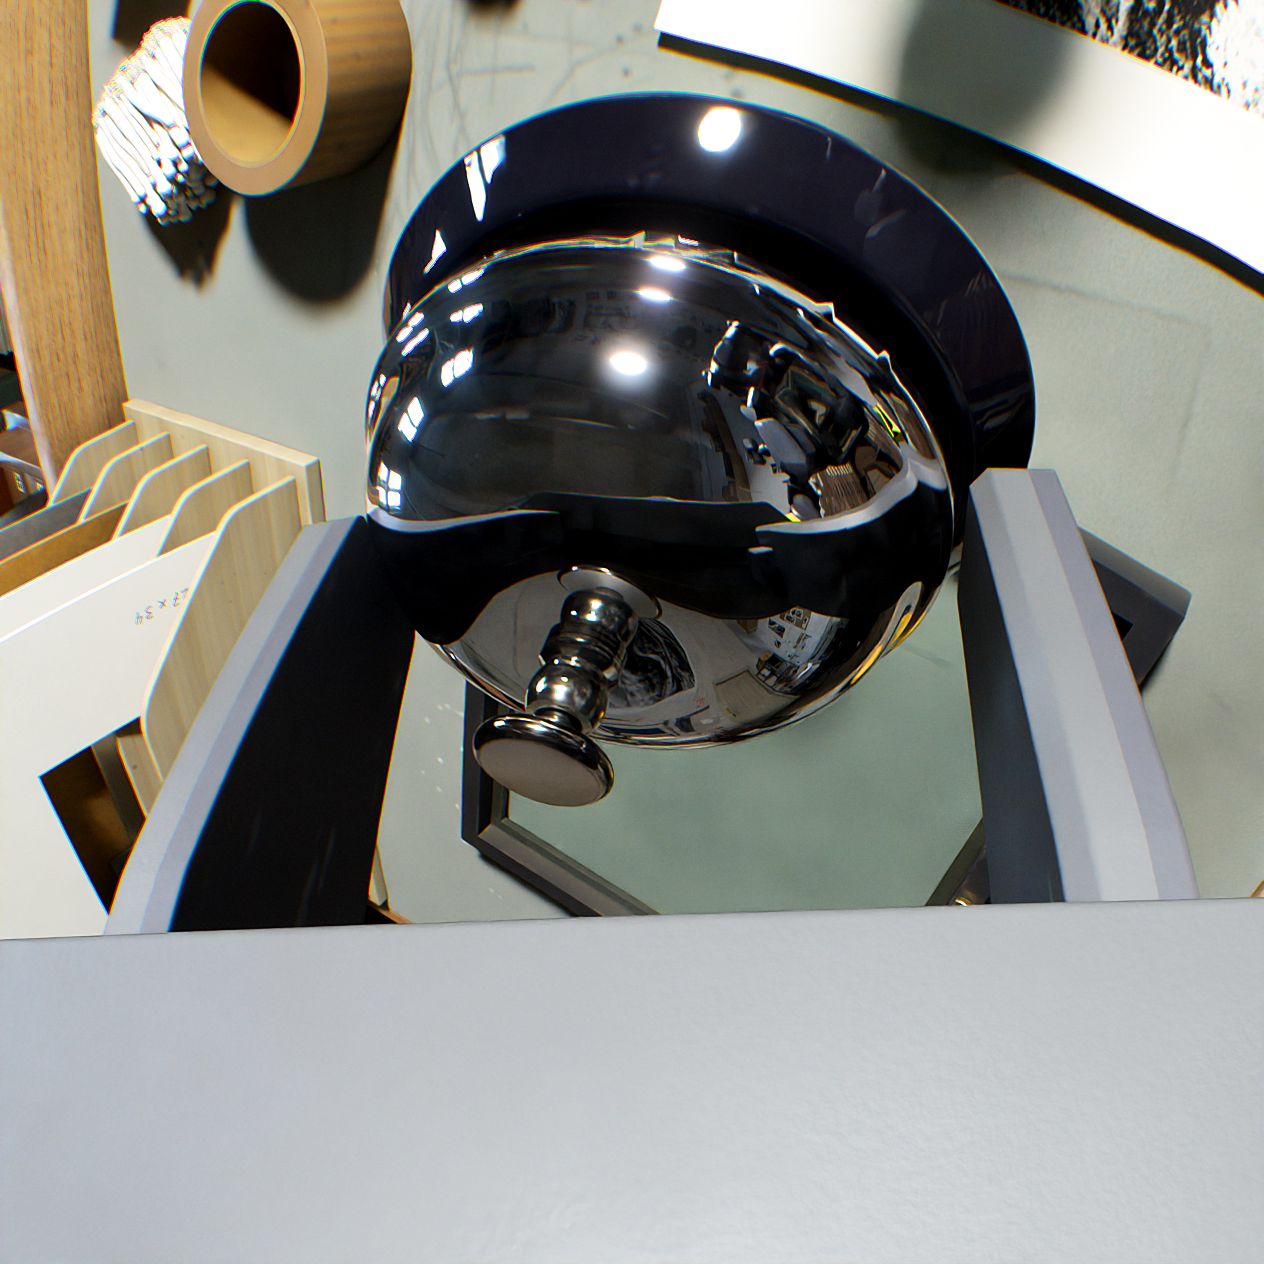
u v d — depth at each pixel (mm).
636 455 75
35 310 398
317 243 368
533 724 84
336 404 437
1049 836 69
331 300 390
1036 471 92
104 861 613
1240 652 334
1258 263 235
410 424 79
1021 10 209
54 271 393
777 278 74
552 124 74
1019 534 85
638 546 80
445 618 94
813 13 231
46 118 320
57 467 479
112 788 546
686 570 82
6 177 324
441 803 644
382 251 361
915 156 259
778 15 234
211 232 383
